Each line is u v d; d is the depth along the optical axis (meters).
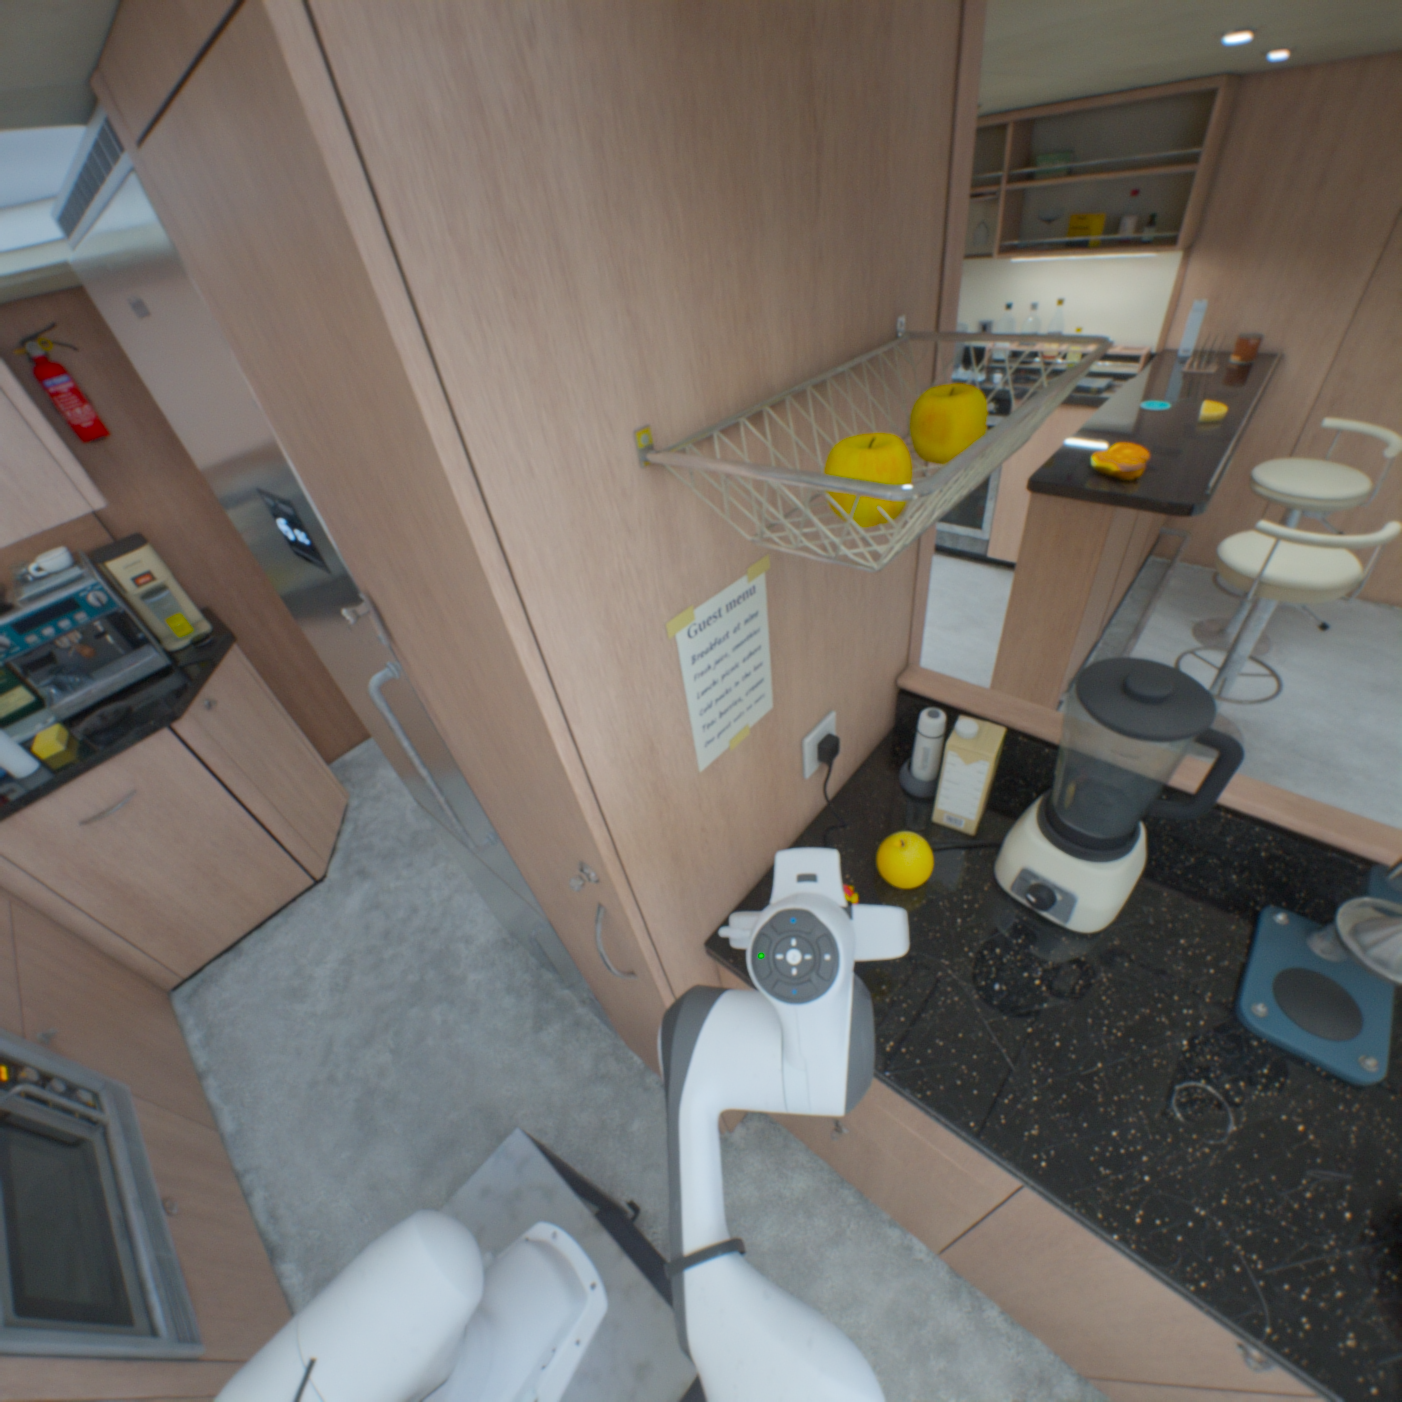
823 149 0.508
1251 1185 0.602
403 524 0.483
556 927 1.188
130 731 1.638
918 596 1.047
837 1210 1.333
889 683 1.108
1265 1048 0.693
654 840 0.719
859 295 0.624
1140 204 2.357
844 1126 1.062
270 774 2.082
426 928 2.073
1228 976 0.761
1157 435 1.862
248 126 0.301
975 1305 1.173
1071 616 1.916
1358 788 1.912
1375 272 2.047
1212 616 2.688
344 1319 0.444
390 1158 1.541
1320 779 1.963
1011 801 1.028
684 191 0.426
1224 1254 0.566
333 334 0.375
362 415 0.416
